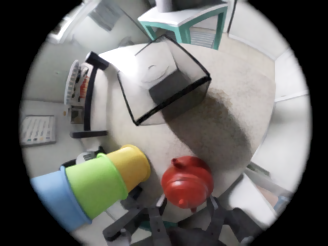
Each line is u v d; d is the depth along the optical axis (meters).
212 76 0.107
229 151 0.101
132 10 0.466
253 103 0.083
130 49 0.173
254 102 0.082
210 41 0.770
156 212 0.058
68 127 0.362
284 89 0.287
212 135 0.112
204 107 0.115
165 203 0.089
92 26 0.319
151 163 0.153
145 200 0.169
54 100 0.414
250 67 0.077
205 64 0.109
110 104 0.198
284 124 0.291
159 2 0.116
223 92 0.101
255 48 0.475
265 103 0.072
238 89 0.092
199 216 0.122
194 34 0.843
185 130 0.127
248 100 0.086
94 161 0.086
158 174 0.148
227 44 0.680
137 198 0.169
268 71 0.470
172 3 0.112
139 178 0.125
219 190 0.104
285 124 0.278
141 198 0.174
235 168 0.096
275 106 0.446
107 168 0.087
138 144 0.163
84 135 0.129
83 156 0.161
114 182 0.080
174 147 0.135
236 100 0.095
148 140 0.153
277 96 0.412
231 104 0.098
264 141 0.529
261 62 0.498
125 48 0.182
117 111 0.185
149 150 0.153
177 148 0.133
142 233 0.120
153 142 0.149
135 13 0.539
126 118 0.173
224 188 0.100
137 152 0.155
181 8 0.130
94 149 0.261
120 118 0.181
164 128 0.139
